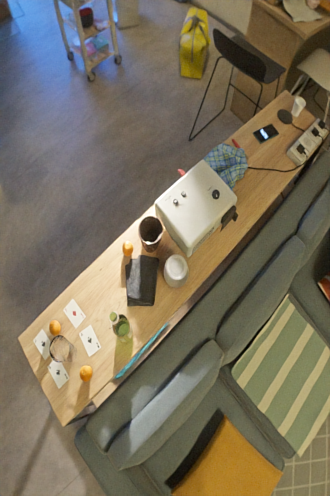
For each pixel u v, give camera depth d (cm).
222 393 126.8
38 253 195.3
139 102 247.6
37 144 231.1
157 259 107.8
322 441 151.7
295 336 133.1
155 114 242.1
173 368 99.2
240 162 122.8
